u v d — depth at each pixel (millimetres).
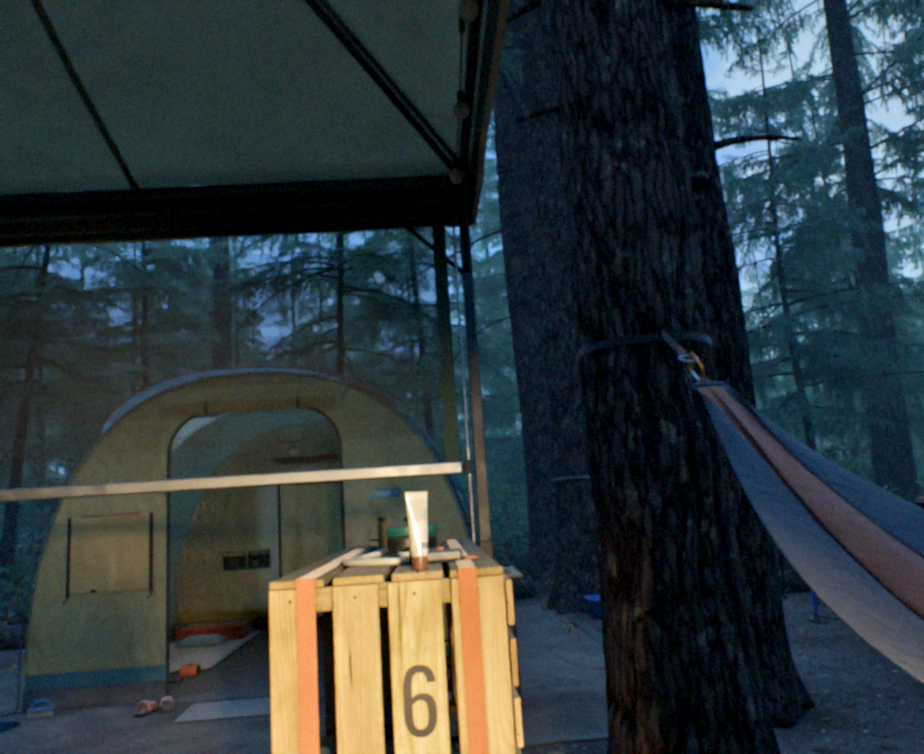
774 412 12536
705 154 4173
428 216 2293
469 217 2414
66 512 5031
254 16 1914
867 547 1298
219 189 2357
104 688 4841
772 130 14792
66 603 4922
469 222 2244
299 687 1025
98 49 1928
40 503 16673
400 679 1034
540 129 8710
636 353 2437
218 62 2002
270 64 2030
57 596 4932
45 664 4853
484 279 20011
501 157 10769
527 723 3856
